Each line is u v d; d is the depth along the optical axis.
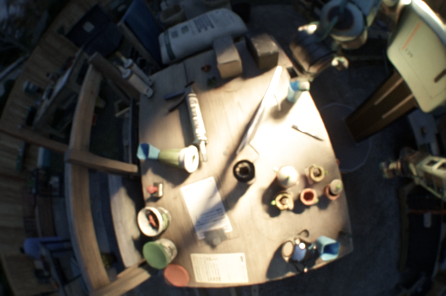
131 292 1.171
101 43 2.073
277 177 0.473
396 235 0.781
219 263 0.490
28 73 1.531
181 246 0.536
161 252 0.455
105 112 1.951
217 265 0.489
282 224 0.490
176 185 0.606
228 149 0.600
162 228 0.503
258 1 1.965
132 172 0.684
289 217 0.492
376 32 0.921
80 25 1.754
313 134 0.539
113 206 0.702
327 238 0.401
